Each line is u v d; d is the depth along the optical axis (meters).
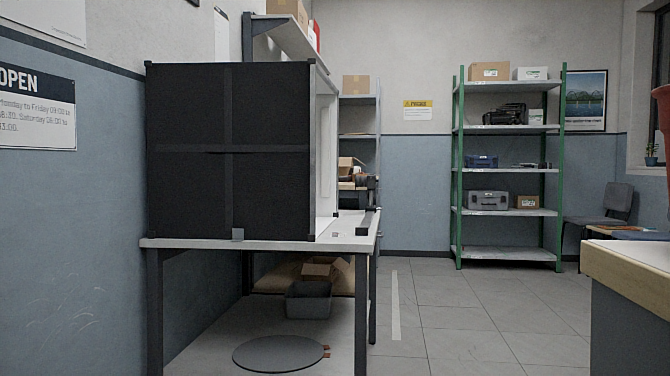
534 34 4.824
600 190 4.830
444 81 4.942
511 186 4.922
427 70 4.955
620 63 4.749
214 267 2.349
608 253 0.486
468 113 4.932
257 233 1.616
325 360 1.828
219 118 1.610
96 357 1.425
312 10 5.055
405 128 5.010
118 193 1.522
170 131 1.631
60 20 1.255
